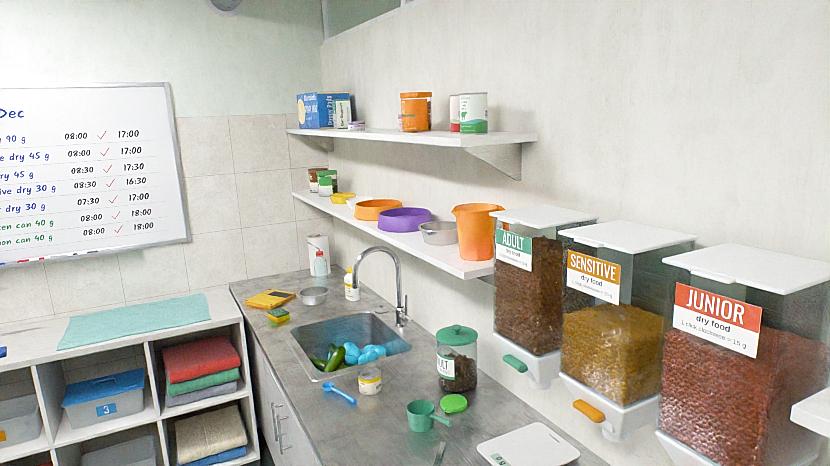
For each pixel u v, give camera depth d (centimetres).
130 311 252.8
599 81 115.3
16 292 239.6
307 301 243.7
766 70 84.5
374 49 219.4
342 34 255.3
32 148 231.4
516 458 129.8
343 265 299.7
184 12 250.0
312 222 299.7
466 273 133.1
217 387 247.9
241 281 284.0
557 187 132.0
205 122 263.4
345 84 255.7
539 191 138.4
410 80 194.6
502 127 148.8
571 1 119.2
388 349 218.6
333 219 304.3
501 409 154.3
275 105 277.8
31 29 224.4
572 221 112.6
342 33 255.1
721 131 92.5
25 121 228.4
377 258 250.4
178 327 232.1
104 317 246.3
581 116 121.5
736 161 90.9
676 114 99.8
